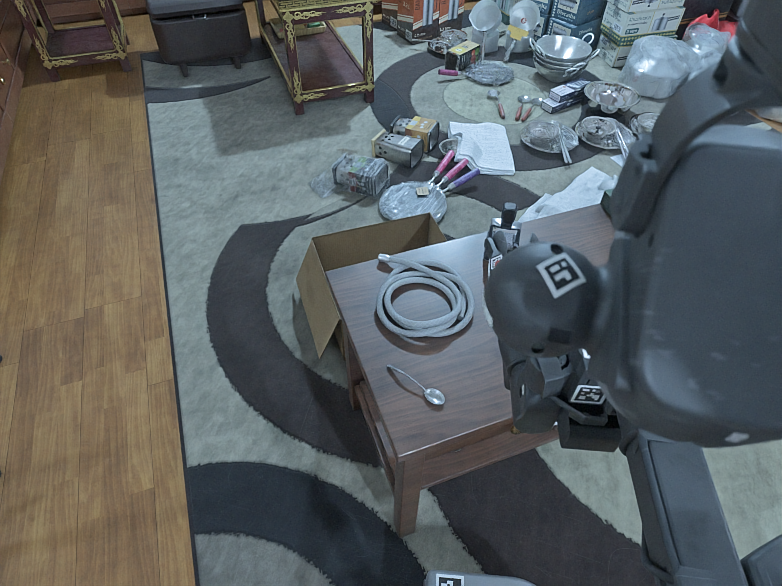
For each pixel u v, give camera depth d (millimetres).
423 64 3163
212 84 2964
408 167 2439
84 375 1665
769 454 1502
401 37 3424
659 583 389
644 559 405
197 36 2815
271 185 2334
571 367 494
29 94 2881
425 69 3119
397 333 1076
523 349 212
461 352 1061
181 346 1736
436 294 1167
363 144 2566
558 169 2441
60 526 1356
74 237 2102
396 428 946
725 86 152
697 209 167
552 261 202
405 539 1336
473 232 2136
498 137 2582
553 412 533
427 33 3349
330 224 2160
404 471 1032
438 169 2315
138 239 2098
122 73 3060
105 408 1587
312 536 1338
